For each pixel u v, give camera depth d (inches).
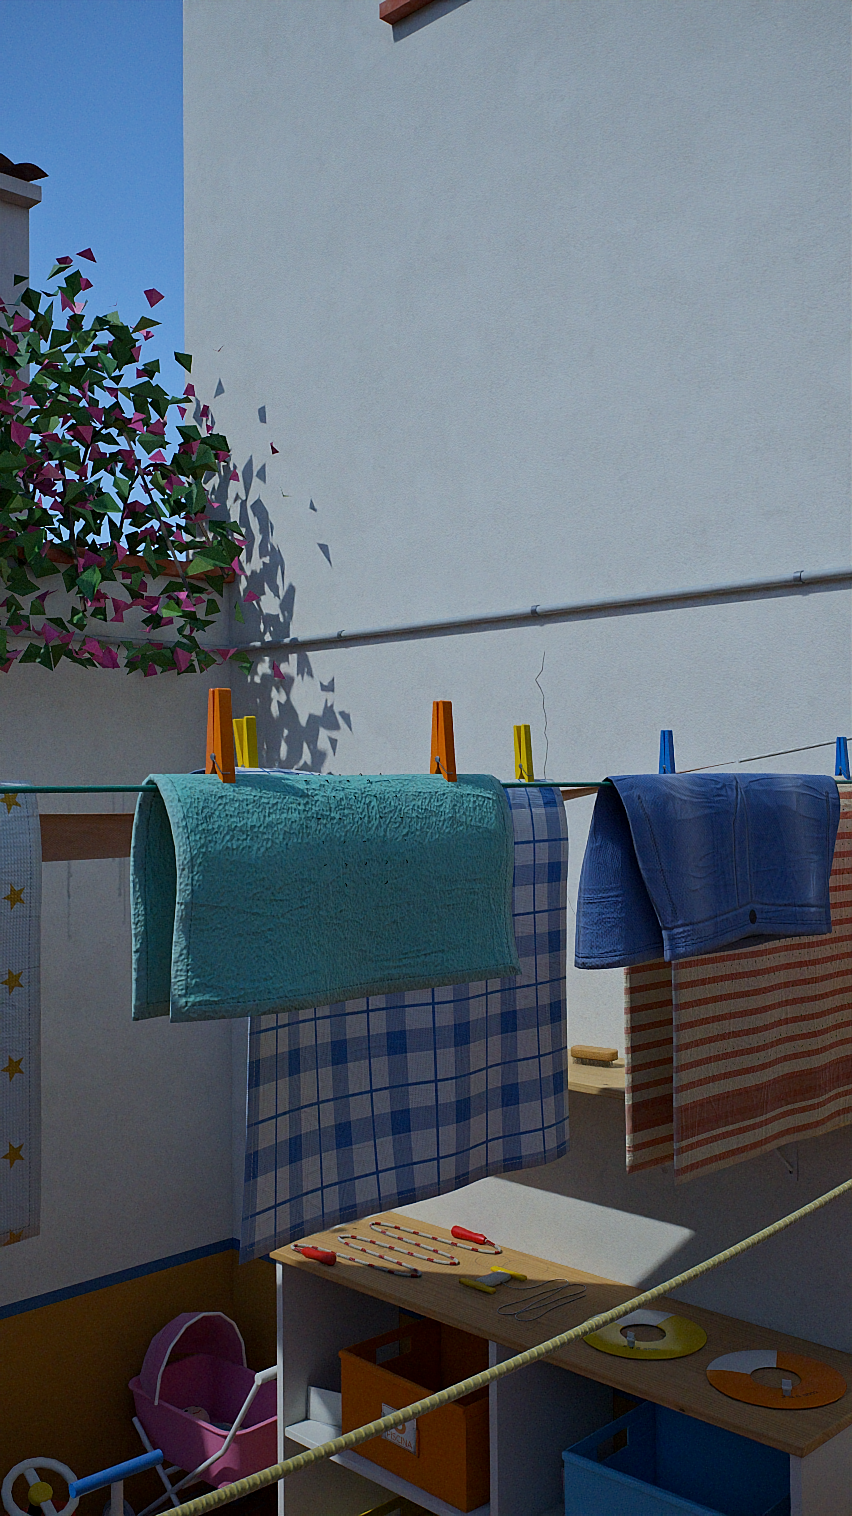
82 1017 131.62
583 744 111.37
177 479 131.65
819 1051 66.76
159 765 138.53
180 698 140.54
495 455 118.54
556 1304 103.51
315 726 135.06
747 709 100.62
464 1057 49.83
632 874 44.42
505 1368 26.32
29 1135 37.74
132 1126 135.28
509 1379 99.82
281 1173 43.11
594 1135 110.14
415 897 35.87
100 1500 131.73
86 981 132.02
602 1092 97.77
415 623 124.15
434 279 124.04
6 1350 125.23
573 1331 27.89
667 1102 61.79
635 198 108.29
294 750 137.31
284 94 139.58
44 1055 128.67
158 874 32.37
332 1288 120.07
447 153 123.05
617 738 108.96
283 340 139.26
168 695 139.50
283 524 138.93
